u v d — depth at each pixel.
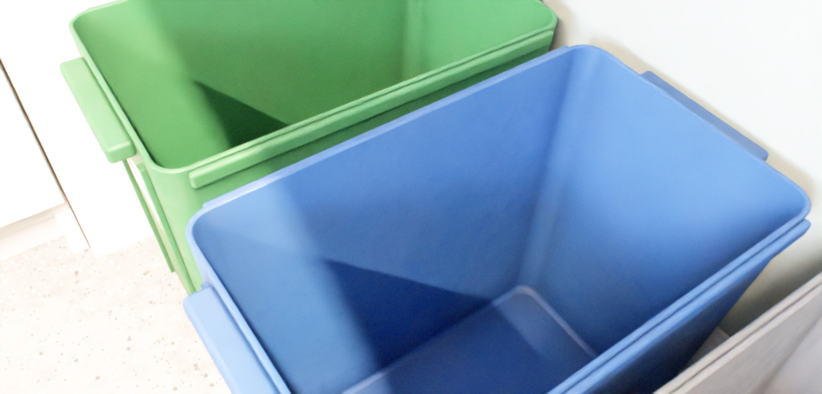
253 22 0.694
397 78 0.860
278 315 0.566
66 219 0.786
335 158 0.492
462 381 0.729
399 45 0.827
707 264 0.577
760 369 0.477
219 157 0.483
